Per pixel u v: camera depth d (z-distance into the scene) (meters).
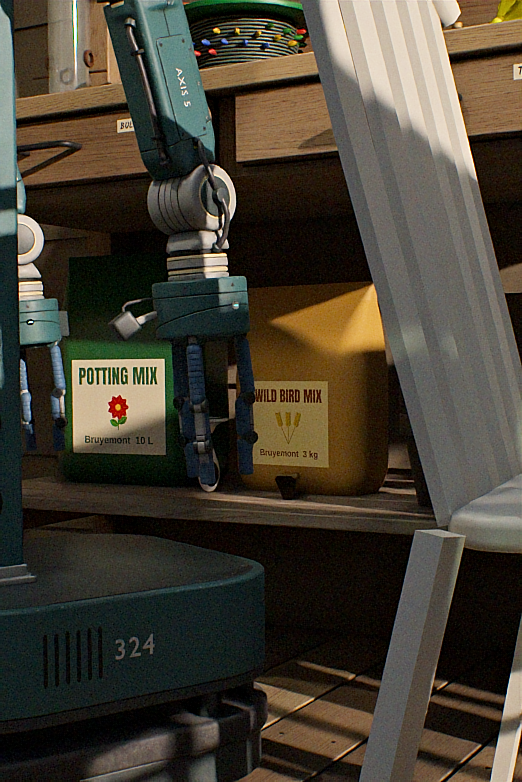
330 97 0.613
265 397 1.840
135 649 1.202
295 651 1.990
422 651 0.543
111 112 1.682
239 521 1.636
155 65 1.147
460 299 0.771
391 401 2.086
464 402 0.706
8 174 1.264
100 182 1.745
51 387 2.477
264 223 2.209
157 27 1.149
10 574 1.267
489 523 0.586
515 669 0.984
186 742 1.236
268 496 1.788
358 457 1.766
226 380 2.016
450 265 0.768
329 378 1.770
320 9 0.617
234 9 1.654
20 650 1.131
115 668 1.189
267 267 2.201
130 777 1.207
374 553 2.112
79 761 1.164
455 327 0.754
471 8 1.957
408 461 2.063
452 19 0.969
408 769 0.567
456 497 0.632
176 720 1.261
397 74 0.764
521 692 0.985
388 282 0.612
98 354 1.988
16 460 1.273
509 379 0.891
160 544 1.528
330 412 1.771
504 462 0.774
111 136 1.683
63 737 1.203
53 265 2.462
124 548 1.499
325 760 1.449
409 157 0.763
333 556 2.152
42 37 2.464
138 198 1.815
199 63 1.688
